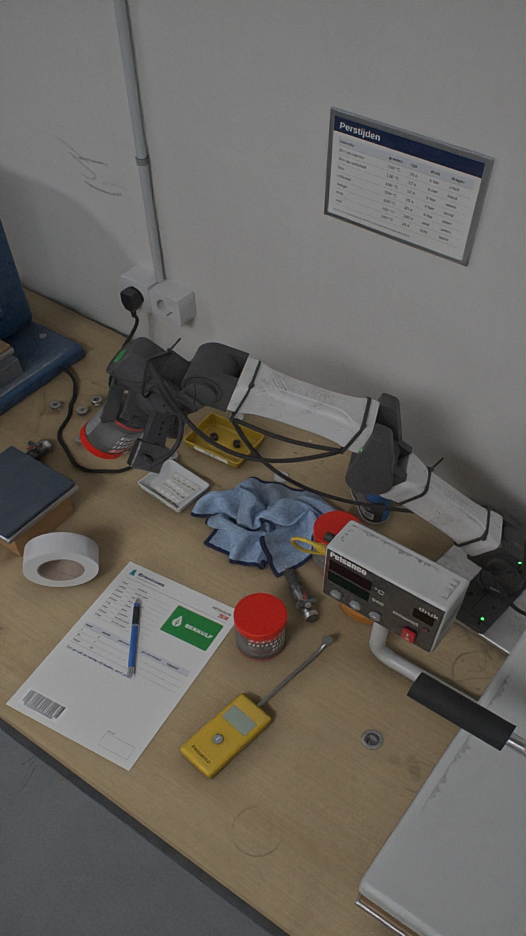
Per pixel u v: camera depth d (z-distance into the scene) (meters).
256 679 1.199
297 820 1.071
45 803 1.832
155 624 1.255
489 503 1.425
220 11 1.046
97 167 1.402
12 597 1.285
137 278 1.504
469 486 1.423
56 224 1.595
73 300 1.760
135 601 1.274
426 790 0.856
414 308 1.206
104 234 1.526
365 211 1.126
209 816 1.072
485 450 1.334
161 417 1.108
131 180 1.374
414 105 0.982
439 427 1.359
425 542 1.366
